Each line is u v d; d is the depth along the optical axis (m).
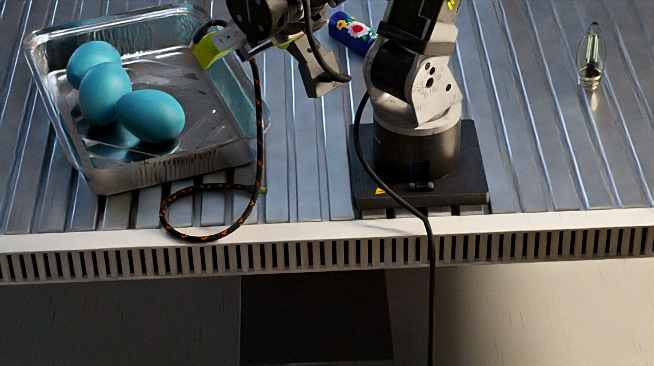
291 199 1.625
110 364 2.261
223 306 2.363
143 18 1.843
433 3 1.496
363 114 1.735
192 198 1.611
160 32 1.855
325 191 1.635
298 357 2.089
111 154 1.682
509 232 1.556
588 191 1.602
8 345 2.302
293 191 1.636
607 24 1.888
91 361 2.268
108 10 1.951
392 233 1.557
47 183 1.640
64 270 1.566
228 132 1.712
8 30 1.915
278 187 1.623
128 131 1.719
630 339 2.276
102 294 2.395
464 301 2.358
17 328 2.333
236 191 1.619
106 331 2.322
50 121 1.741
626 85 1.771
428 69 1.523
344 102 1.779
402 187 1.591
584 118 1.738
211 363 2.257
